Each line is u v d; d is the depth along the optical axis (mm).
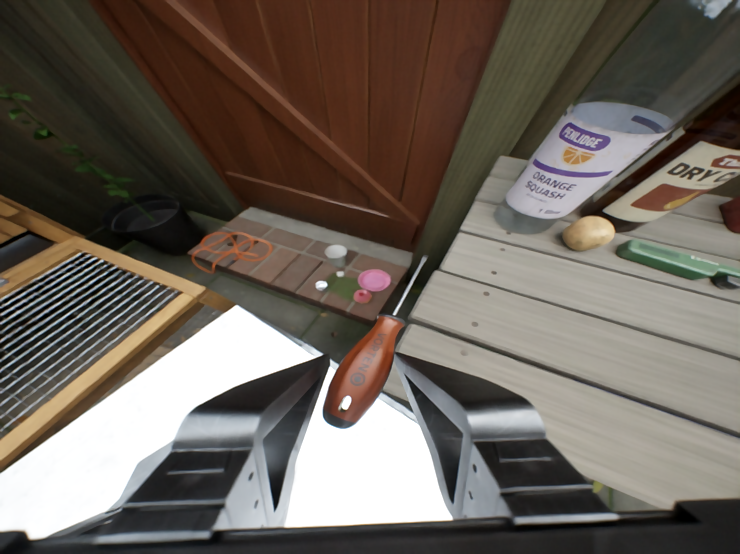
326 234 1060
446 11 346
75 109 847
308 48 454
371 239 999
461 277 282
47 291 1035
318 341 930
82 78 711
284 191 888
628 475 171
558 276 272
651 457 177
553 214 267
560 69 310
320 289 848
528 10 276
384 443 318
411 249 952
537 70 317
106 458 308
